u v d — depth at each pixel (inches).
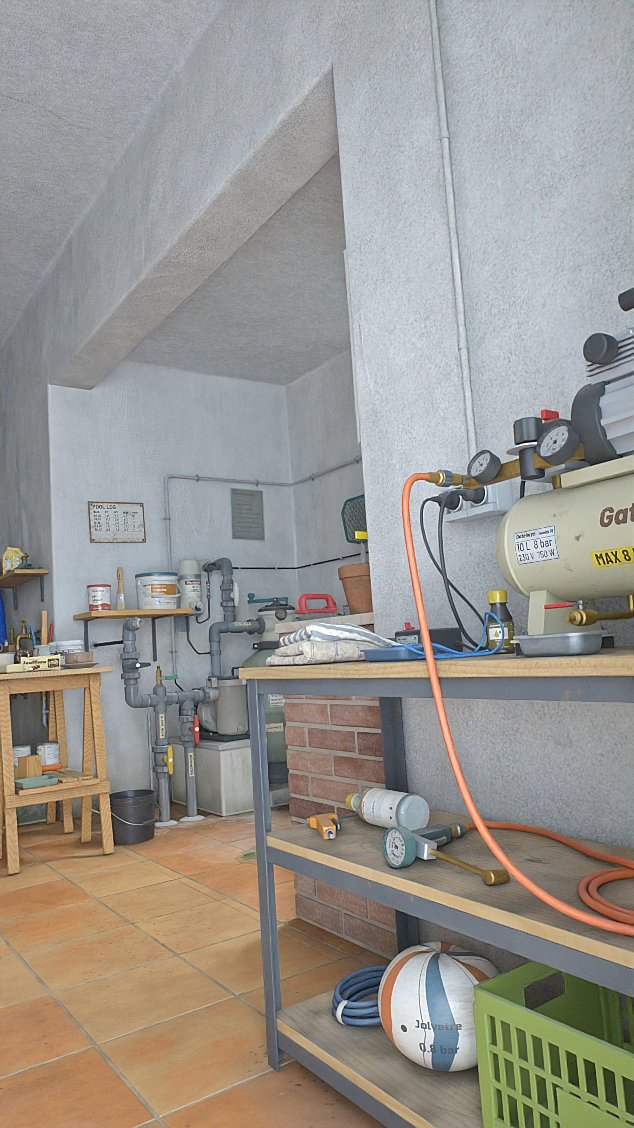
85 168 129.48
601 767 51.38
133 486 169.69
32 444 171.58
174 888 102.69
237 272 135.92
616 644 50.50
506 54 58.97
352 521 172.21
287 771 160.09
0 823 124.07
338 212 119.07
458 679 41.79
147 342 163.21
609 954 34.07
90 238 139.81
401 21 69.16
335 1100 52.36
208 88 100.78
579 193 53.38
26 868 117.98
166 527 172.81
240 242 110.80
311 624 56.56
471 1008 46.41
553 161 55.15
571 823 53.33
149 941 84.04
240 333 161.68
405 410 68.19
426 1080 47.68
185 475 177.15
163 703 144.58
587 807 52.20
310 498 186.23
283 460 192.95
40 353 167.17
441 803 63.87
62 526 159.79
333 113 85.58
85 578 161.05
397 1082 47.67
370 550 72.02
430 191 65.80
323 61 79.22
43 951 83.23
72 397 164.71
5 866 119.99
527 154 57.14
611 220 51.14
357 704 79.54
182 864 114.21
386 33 70.97
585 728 52.48
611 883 42.25
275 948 58.83
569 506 41.97
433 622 64.96
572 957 35.61
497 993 43.19
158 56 106.30
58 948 83.81
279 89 86.15
